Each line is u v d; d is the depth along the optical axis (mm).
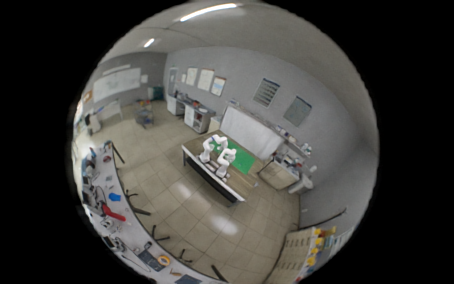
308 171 1982
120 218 294
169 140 2347
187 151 1420
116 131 1626
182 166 1933
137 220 451
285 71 1306
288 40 452
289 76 1321
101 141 1076
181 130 2867
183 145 1478
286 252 761
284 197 2201
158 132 2397
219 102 2658
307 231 836
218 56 1846
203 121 2693
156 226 861
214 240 1038
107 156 592
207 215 1359
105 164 547
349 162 913
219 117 2579
